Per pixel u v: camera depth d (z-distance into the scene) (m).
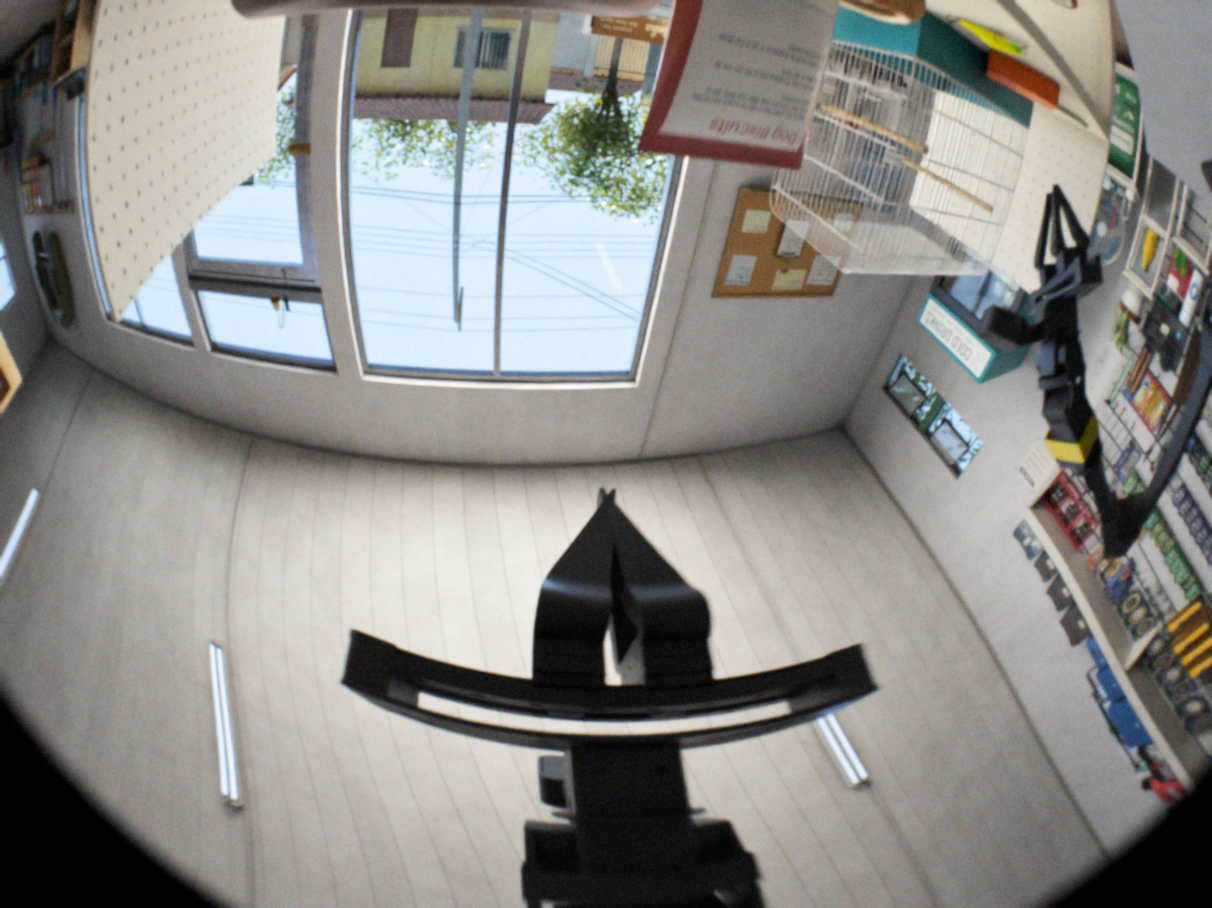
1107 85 0.349
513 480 2.729
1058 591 0.839
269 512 1.762
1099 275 0.222
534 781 0.734
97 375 1.332
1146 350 0.950
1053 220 0.296
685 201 2.314
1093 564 0.728
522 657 1.577
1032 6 0.497
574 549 0.126
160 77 0.195
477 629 1.673
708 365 2.841
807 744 0.983
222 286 1.789
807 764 0.811
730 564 2.357
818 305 2.873
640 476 2.965
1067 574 0.839
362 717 0.766
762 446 3.370
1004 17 0.258
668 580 0.116
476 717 1.102
